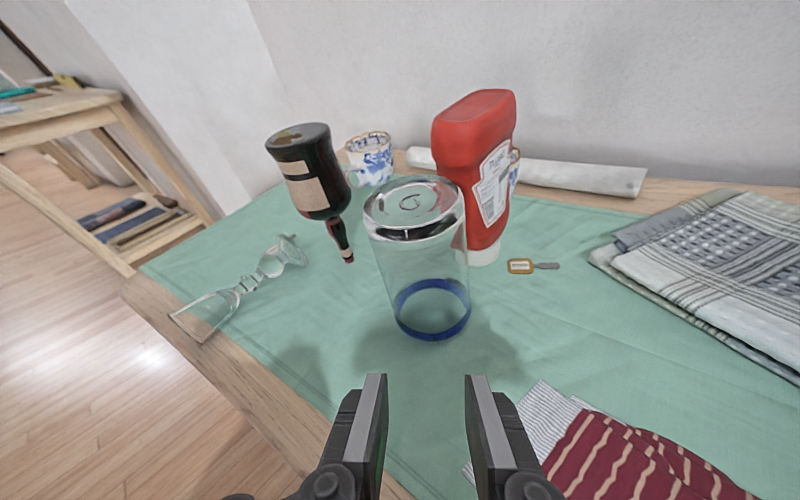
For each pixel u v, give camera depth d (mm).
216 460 1005
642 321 276
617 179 383
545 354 268
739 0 327
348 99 665
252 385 299
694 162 409
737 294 256
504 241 378
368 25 540
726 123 376
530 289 319
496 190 300
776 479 201
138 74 1307
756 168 387
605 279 313
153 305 411
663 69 374
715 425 220
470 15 445
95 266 1958
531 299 310
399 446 237
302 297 370
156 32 1651
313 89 709
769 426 218
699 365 246
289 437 258
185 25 1724
